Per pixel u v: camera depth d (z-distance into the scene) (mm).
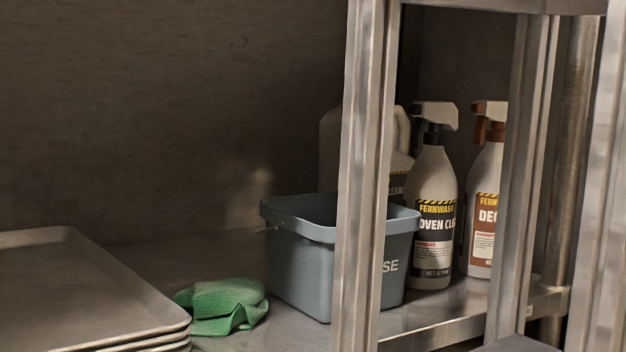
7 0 1134
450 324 1006
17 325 835
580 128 1104
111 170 1288
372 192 787
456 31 1453
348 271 808
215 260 1215
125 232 1327
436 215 1088
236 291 966
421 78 1544
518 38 948
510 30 1345
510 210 992
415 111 1053
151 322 862
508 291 999
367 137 756
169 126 1337
